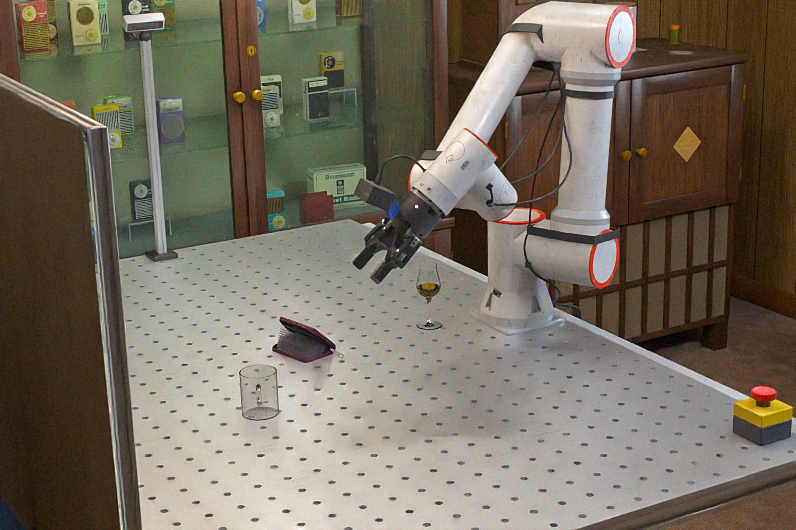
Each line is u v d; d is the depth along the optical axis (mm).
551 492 2249
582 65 2748
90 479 1820
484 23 4301
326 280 3287
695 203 4596
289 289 3232
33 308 1950
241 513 2209
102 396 1726
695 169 4569
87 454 1812
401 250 2485
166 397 2654
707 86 4509
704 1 5004
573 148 2797
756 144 5131
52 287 1846
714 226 4686
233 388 2687
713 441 2412
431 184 2522
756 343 4895
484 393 2633
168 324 3032
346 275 3318
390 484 2290
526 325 2931
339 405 2598
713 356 4789
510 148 4176
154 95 3370
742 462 2333
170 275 3352
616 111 4342
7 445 2220
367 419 2535
